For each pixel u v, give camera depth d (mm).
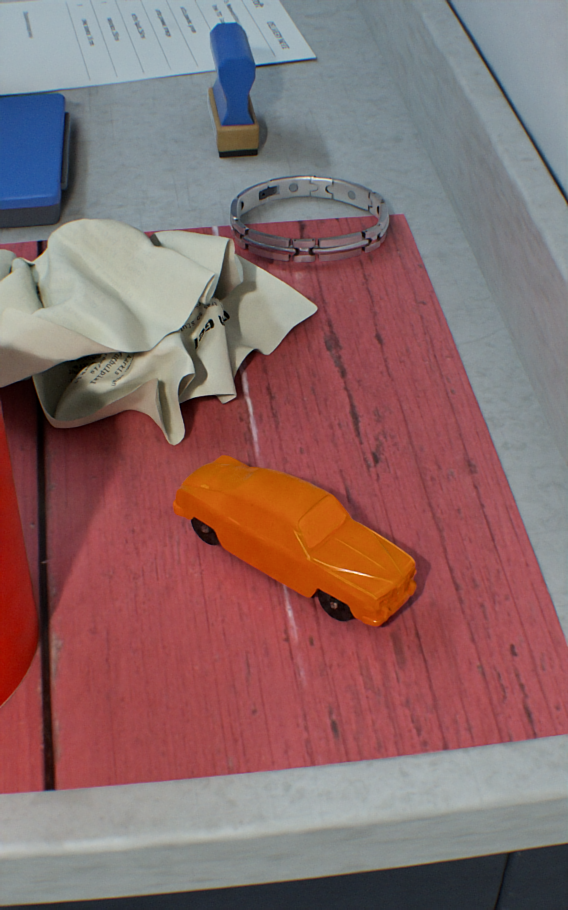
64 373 568
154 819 416
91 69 799
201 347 555
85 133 740
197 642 468
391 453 542
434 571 494
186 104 765
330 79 790
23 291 546
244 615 478
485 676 458
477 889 526
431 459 539
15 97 734
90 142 732
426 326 605
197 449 543
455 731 440
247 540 481
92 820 415
